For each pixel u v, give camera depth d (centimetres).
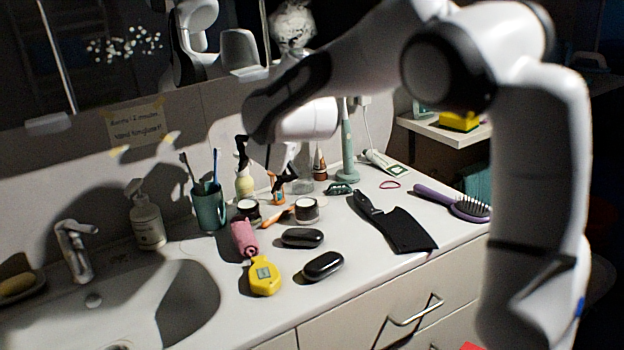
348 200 135.4
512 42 59.9
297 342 102.4
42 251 119.2
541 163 58.7
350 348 110.8
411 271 112.3
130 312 119.7
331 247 117.5
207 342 94.8
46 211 116.5
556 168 58.7
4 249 114.8
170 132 124.9
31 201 114.1
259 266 109.7
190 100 124.7
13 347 107.5
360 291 105.7
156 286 120.9
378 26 69.6
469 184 172.2
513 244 63.7
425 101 61.2
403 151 167.4
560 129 57.1
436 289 119.3
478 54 56.8
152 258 120.2
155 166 126.0
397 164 149.2
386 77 73.9
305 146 146.8
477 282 127.0
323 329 104.3
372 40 70.8
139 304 120.3
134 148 121.8
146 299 120.8
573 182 59.7
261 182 143.5
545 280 62.4
